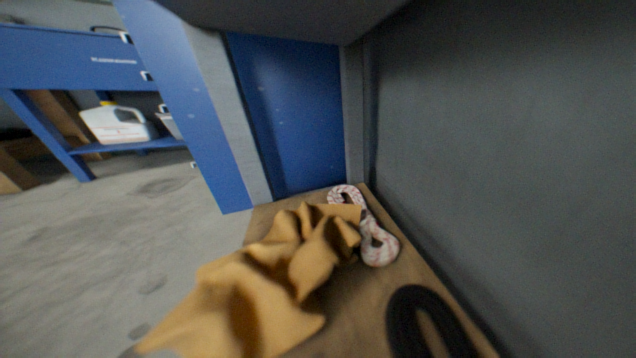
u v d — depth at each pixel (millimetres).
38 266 459
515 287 213
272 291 218
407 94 344
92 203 707
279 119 477
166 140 1000
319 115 519
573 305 165
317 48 446
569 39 139
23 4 842
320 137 549
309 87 476
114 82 761
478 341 201
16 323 349
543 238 178
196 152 430
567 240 161
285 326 199
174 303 387
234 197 514
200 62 285
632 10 112
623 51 117
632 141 120
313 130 530
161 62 344
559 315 176
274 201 456
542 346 196
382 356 189
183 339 176
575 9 133
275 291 219
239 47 383
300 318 202
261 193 422
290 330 196
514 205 198
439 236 329
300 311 207
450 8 228
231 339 177
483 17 194
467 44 215
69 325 348
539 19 152
